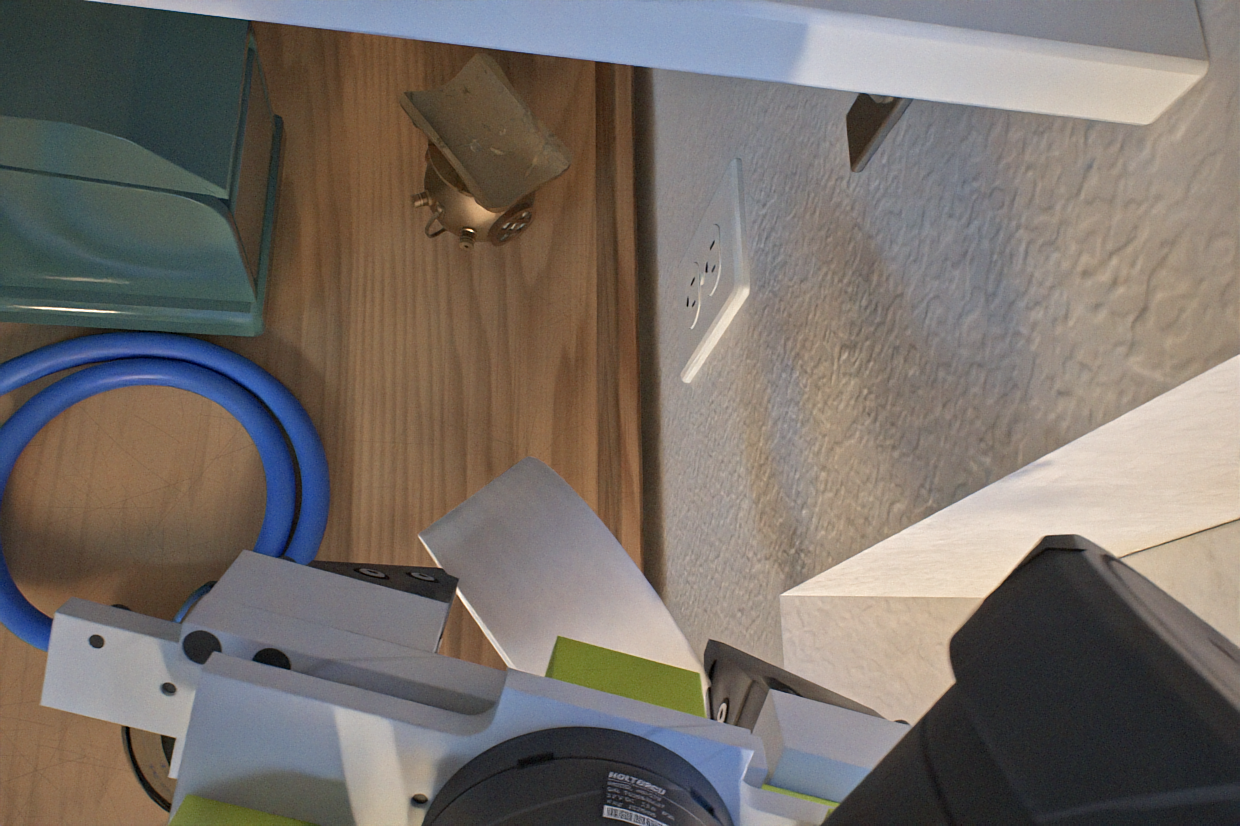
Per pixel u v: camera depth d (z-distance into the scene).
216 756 0.171
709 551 0.497
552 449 0.656
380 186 0.692
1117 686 0.057
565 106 0.744
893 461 0.300
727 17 0.164
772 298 0.419
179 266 0.568
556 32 0.166
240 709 0.168
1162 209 0.192
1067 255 0.221
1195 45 0.181
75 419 0.601
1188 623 0.080
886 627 0.398
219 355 0.615
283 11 0.160
